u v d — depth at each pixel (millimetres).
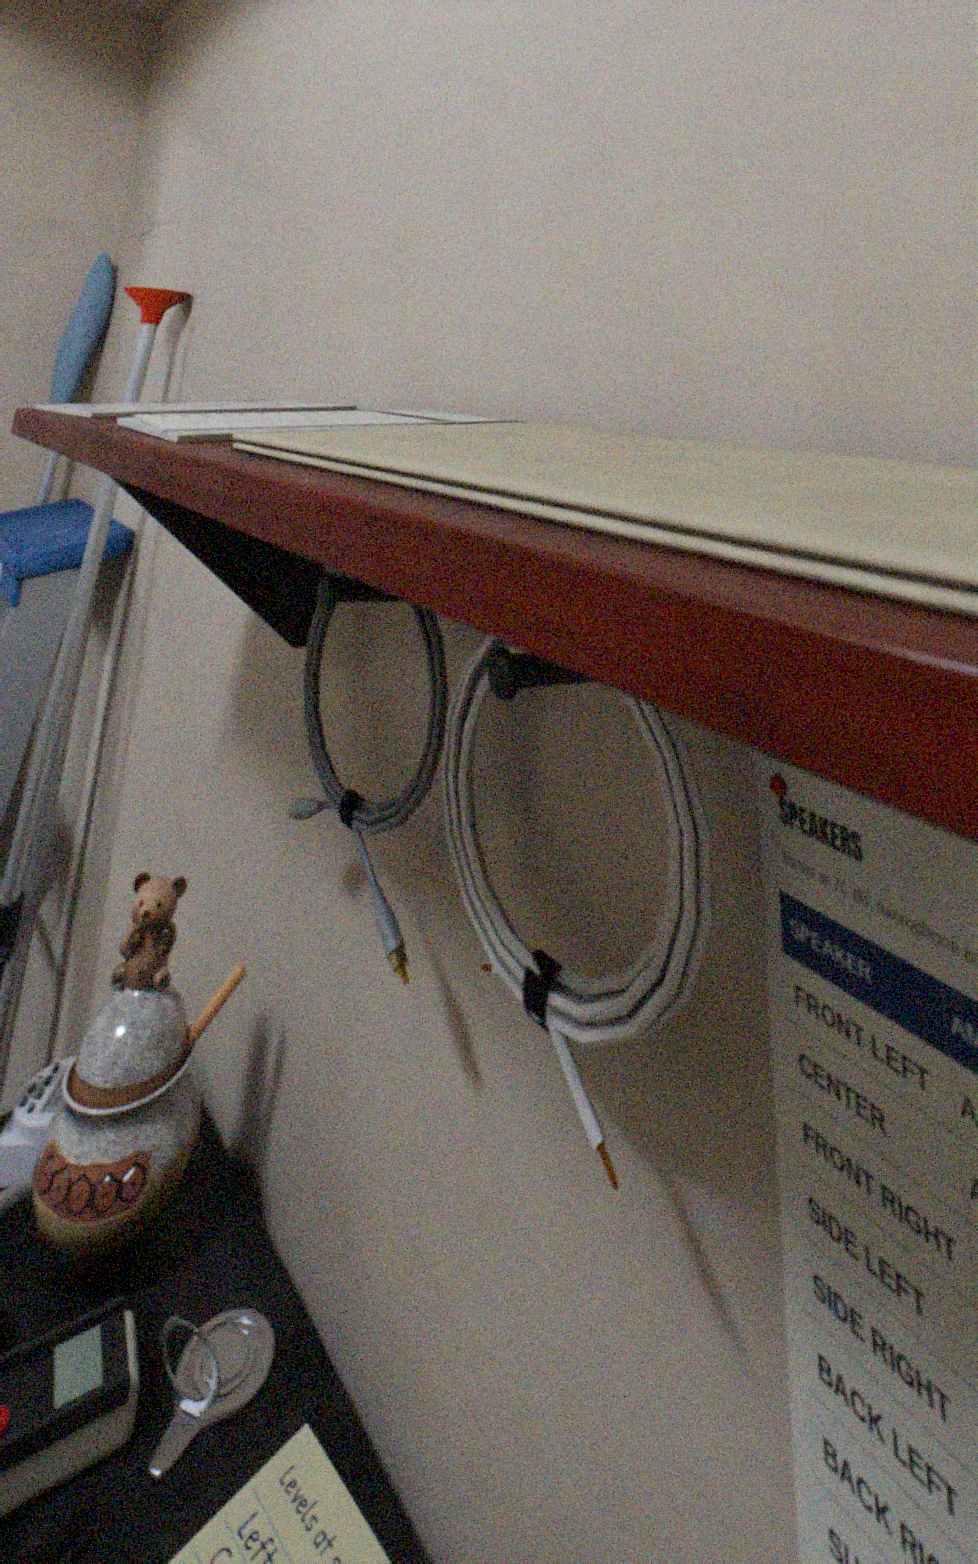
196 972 704
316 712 581
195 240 1183
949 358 343
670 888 335
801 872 340
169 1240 521
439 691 481
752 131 450
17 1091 958
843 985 319
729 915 361
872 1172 298
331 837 599
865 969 314
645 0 544
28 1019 984
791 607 128
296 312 857
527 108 620
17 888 879
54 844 1055
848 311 383
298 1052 572
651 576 146
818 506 182
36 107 1527
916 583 132
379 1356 456
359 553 218
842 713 114
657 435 452
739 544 160
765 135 443
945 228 357
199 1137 590
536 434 389
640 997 330
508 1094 429
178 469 338
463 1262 427
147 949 559
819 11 434
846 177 399
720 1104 346
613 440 371
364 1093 512
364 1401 456
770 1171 325
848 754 112
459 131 688
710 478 243
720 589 138
